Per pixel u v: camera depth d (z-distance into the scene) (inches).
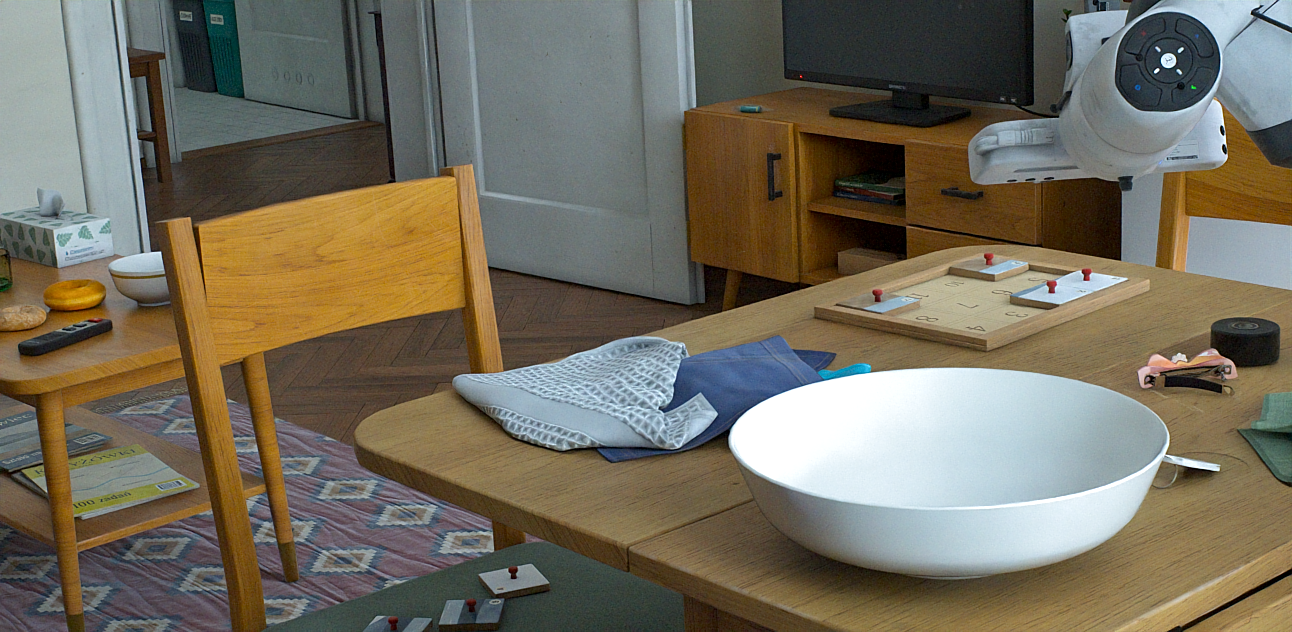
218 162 286.67
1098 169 59.25
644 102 193.39
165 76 284.94
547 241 207.68
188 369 79.43
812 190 177.78
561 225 205.63
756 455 56.13
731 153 181.30
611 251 201.29
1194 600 51.40
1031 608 50.78
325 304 83.89
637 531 57.34
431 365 180.51
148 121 283.89
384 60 235.56
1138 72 53.65
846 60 178.78
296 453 157.51
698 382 67.66
